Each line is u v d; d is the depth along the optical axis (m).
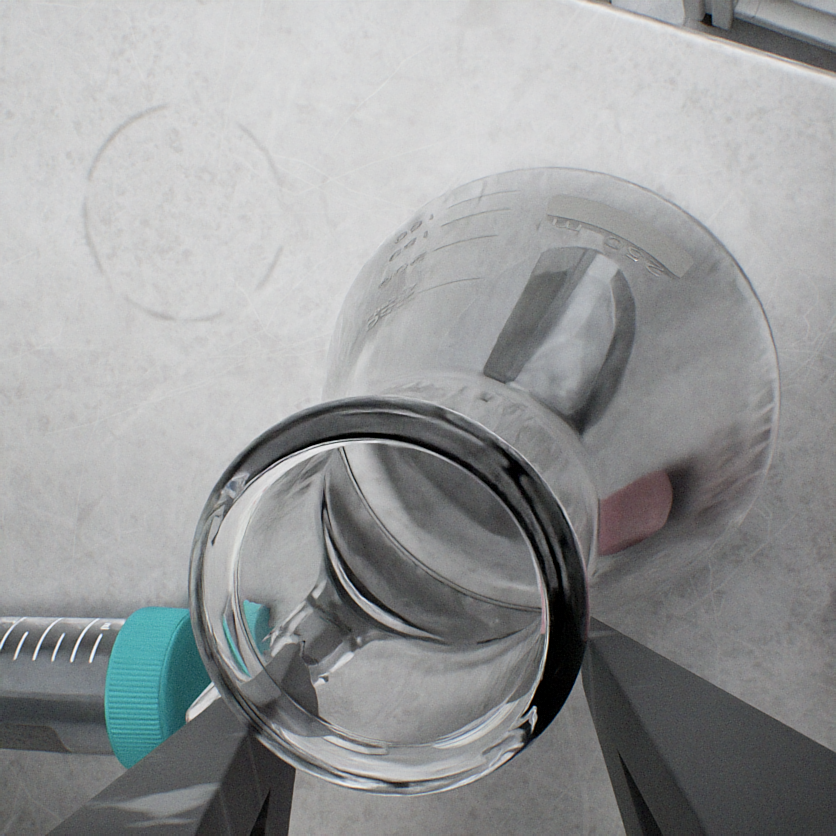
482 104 0.269
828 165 0.256
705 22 1.106
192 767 0.136
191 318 0.290
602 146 0.265
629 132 0.263
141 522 0.301
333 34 0.273
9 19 0.289
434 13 0.268
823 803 0.114
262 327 0.287
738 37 1.121
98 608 0.307
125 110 0.286
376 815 0.300
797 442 0.266
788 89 0.256
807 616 0.271
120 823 0.126
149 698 0.269
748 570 0.272
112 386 0.297
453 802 0.295
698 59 0.258
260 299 0.286
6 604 0.312
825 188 0.257
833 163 0.256
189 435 0.295
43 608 0.310
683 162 0.262
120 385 0.297
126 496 0.301
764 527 0.270
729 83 0.258
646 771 0.133
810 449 0.266
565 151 0.267
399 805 0.298
